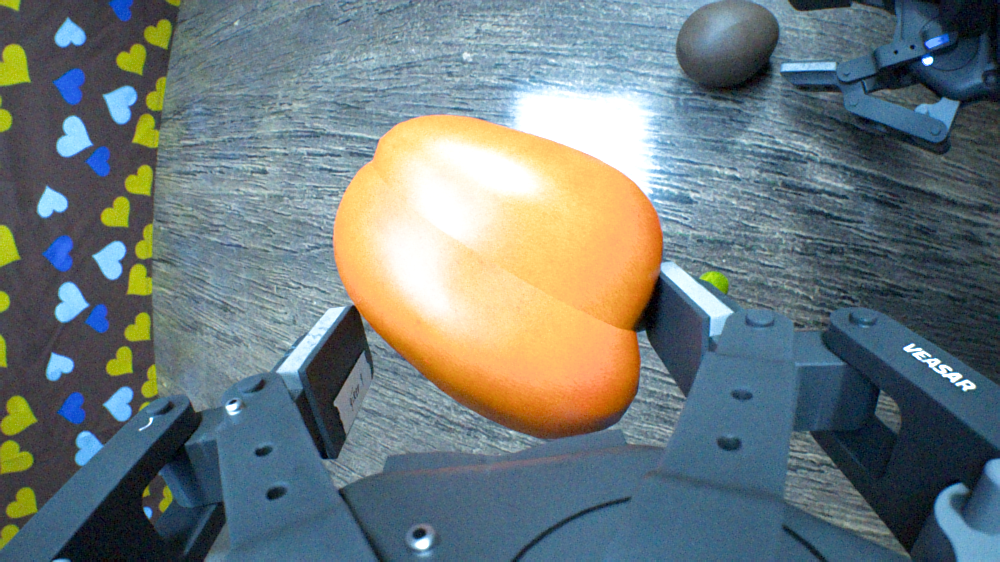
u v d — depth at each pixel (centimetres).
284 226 49.1
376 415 45.8
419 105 40.8
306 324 48.8
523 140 9.7
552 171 9.3
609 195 9.4
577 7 34.1
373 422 46.1
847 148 27.0
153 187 61.3
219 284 55.2
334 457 9.1
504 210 9.1
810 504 29.7
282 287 49.9
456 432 42.1
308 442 5.1
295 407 5.9
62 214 48.5
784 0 27.5
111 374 58.1
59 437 50.1
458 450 42.2
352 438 47.6
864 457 6.0
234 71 51.6
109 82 50.8
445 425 42.5
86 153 50.2
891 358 5.3
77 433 52.8
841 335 6.4
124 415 60.5
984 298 23.3
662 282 10.1
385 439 45.7
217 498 7.4
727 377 5.1
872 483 5.5
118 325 58.8
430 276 9.4
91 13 45.3
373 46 42.4
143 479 5.7
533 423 9.6
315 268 47.5
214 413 7.9
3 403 42.4
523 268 9.3
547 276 9.2
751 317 7.1
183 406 7.2
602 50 33.7
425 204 9.6
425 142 9.7
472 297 9.3
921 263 25.4
